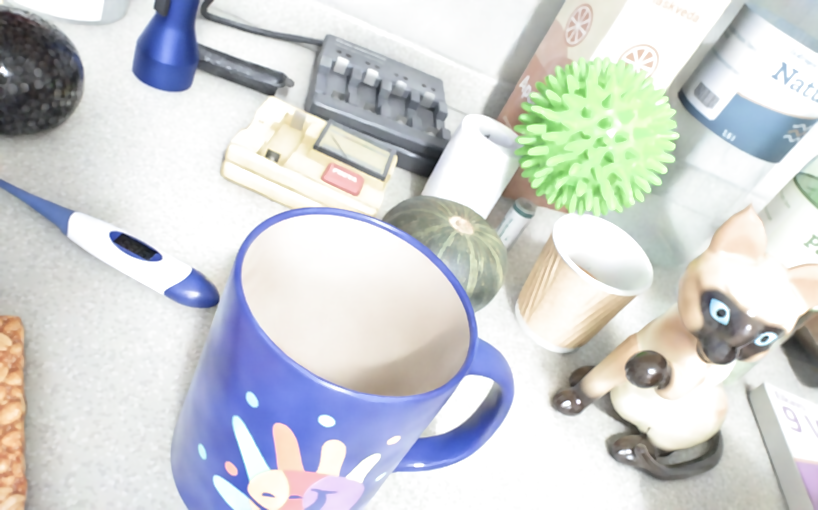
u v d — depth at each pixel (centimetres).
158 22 39.7
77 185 32.7
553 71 46.8
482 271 32.5
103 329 27.4
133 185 34.4
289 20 53.5
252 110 44.5
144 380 26.4
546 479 31.5
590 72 34.1
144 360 27.1
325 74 48.1
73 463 22.9
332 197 37.3
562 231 38.5
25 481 20.5
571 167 33.9
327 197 37.3
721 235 27.8
